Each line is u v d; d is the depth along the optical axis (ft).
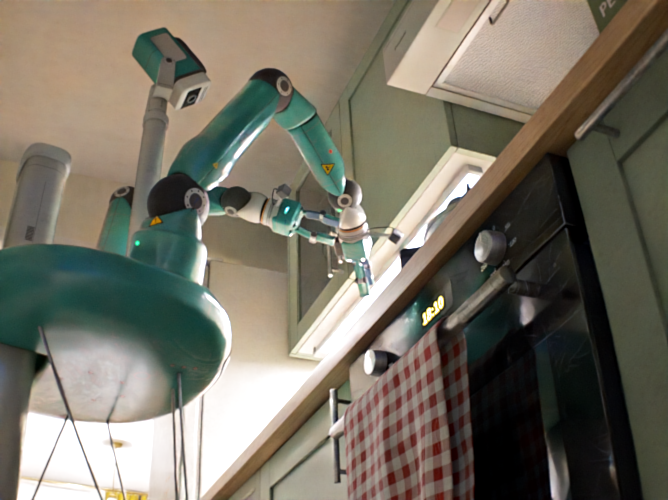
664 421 2.195
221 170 4.618
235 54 9.571
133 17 8.985
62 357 4.064
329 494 4.649
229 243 11.733
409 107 6.701
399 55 5.693
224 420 8.008
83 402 4.611
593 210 2.723
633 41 2.482
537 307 2.813
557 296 2.708
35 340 3.906
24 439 3.857
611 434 2.310
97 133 10.673
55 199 4.652
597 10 2.803
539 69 5.743
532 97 5.999
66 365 4.149
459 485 2.909
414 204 6.362
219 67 9.745
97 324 3.841
